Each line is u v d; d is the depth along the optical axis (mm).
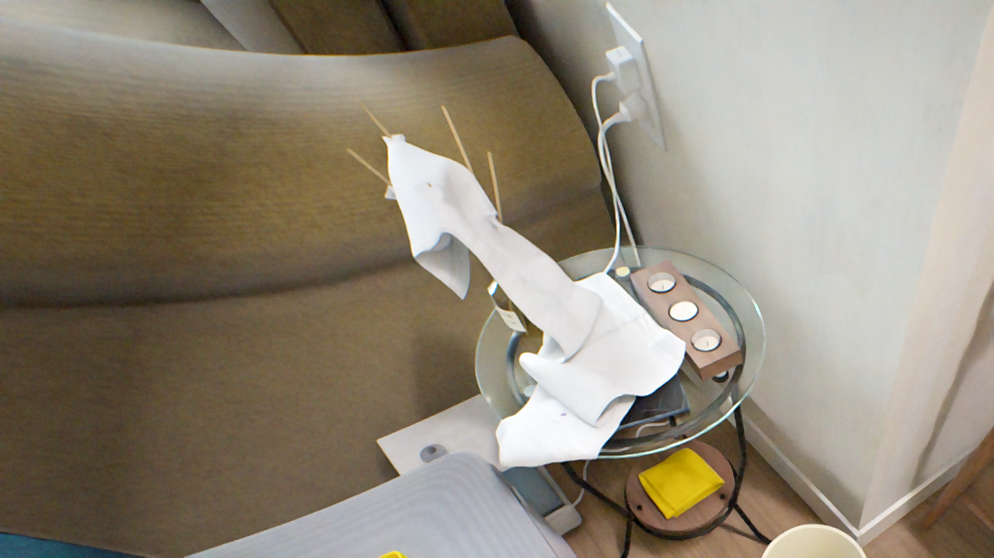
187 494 1044
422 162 625
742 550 1233
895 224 584
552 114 919
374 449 1126
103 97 798
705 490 1094
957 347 799
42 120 784
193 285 850
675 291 792
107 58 814
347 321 957
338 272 902
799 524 1263
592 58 933
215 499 1065
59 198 786
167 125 803
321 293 919
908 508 1247
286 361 960
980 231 614
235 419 989
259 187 819
